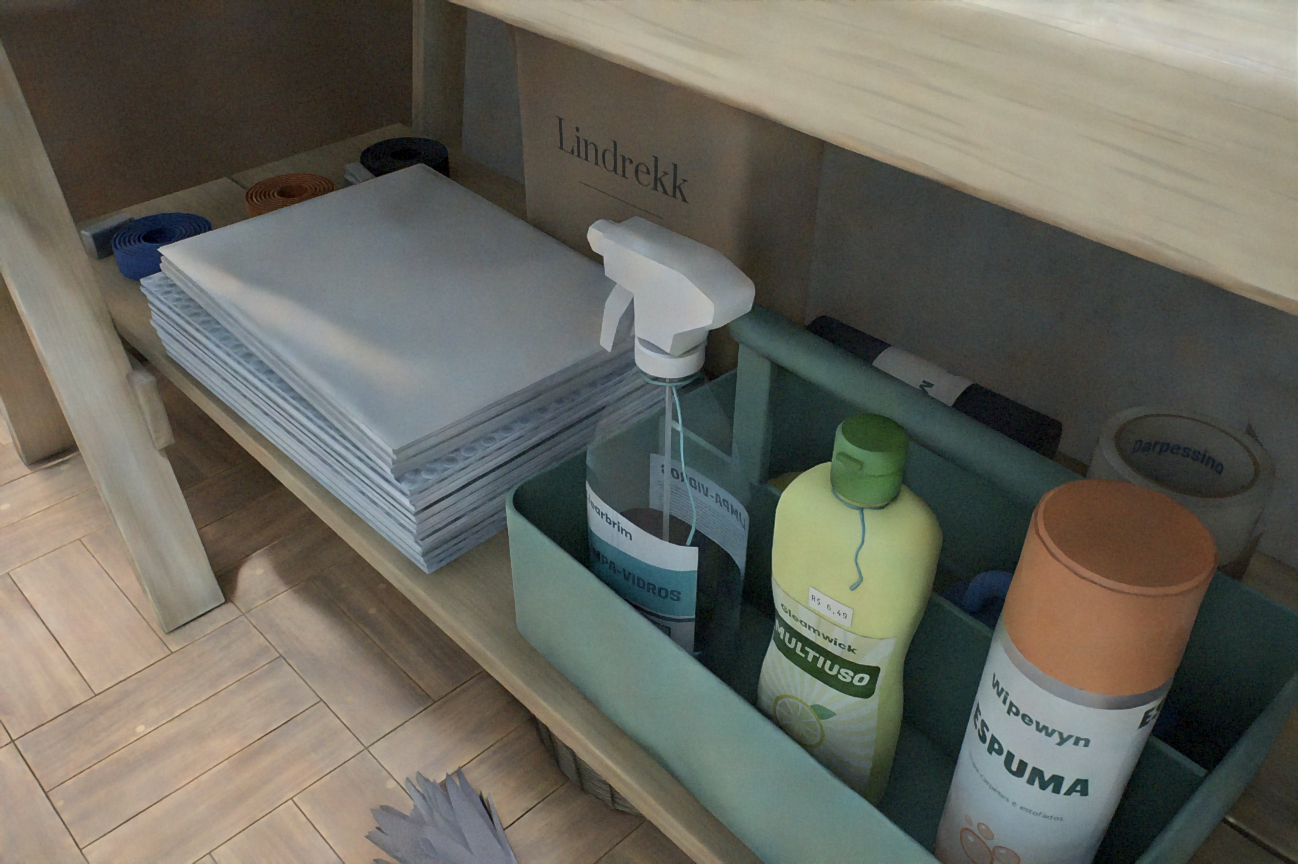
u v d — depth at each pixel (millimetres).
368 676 993
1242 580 725
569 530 684
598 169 894
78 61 1181
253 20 1293
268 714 960
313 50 1361
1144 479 655
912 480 722
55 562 1106
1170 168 114
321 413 745
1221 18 113
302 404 754
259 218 923
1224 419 910
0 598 1067
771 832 539
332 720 955
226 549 1122
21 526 1148
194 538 1022
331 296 824
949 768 603
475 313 806
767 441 621
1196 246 116
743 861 564
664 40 159
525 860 852
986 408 785
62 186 1226
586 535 698
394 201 950
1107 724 408
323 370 747
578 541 695
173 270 876
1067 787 433
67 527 1147
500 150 1499
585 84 861
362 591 1077
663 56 160
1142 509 403
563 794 898
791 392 772
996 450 492
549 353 765
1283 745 622
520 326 792
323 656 1011
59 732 944
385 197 956
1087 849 464
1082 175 121
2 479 1207
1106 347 960
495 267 860
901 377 820
